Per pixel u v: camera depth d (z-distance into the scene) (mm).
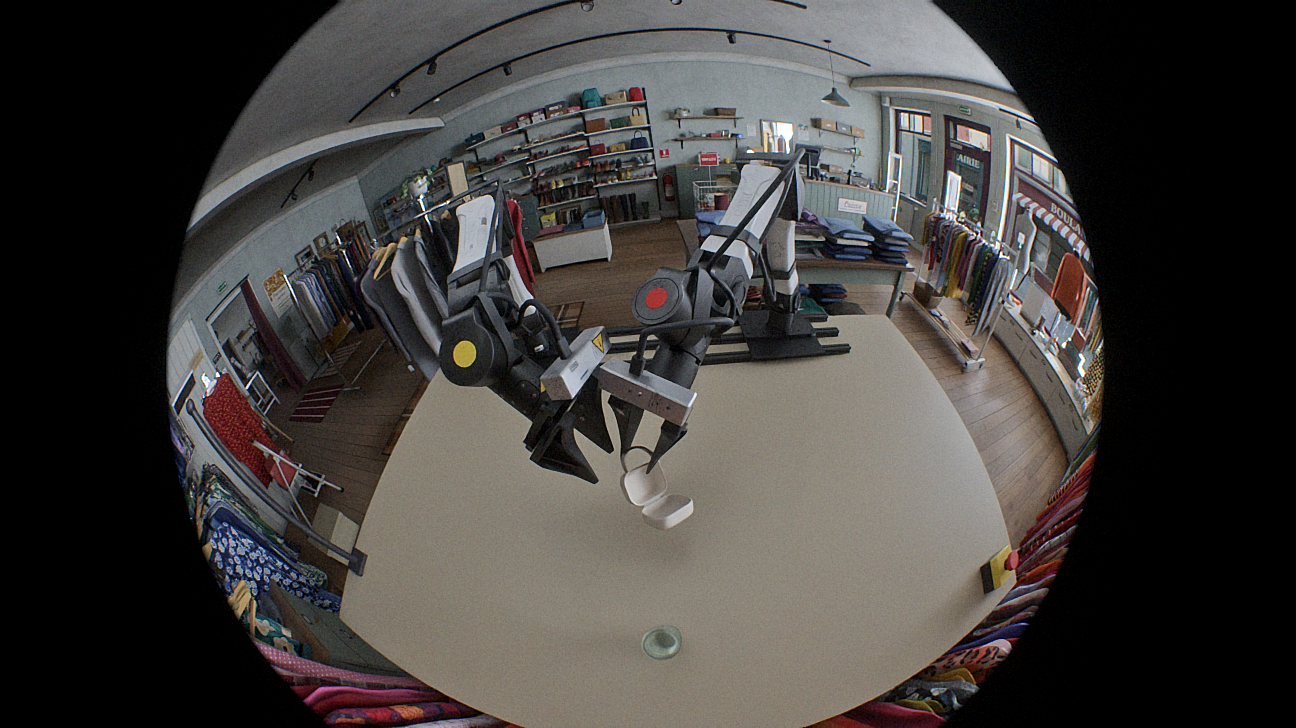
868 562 304
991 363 1318
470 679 231
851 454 458
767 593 323
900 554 288
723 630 295
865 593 268
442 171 3844
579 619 333
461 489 522
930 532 286
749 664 245
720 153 3849
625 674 261
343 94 760
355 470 1541
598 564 401
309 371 2921
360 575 336
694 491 476
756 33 1670
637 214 4640
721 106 3288
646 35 1983
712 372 679
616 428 601
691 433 566
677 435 301
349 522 1110
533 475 538
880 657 170
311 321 1689
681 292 282
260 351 2522
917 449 414
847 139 3233
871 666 166
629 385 272
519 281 584
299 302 1513
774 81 2818
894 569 274
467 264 323
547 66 2575
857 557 318
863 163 3459
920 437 430
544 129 3592
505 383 304
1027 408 836
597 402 355
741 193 358
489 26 1054
